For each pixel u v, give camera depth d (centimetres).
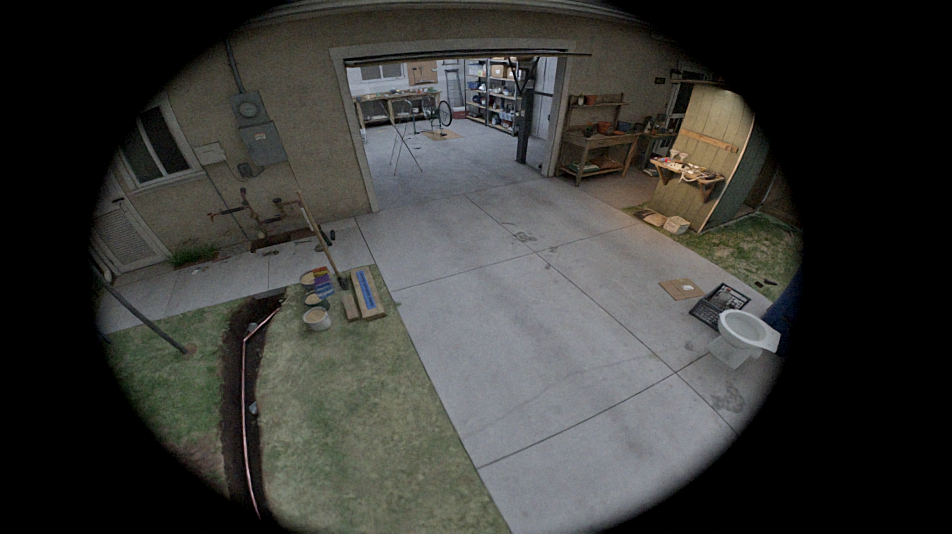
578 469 159.2
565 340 234.6
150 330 257.5
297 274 316.8
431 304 272.9
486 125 773.9
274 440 180.5
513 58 580.2
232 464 177.9
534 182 474.1
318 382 214.2
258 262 337.8
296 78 274.0
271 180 337.2
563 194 436.5
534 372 214.0
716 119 269.5
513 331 244.5
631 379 203.4
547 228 365.0
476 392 204.2
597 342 231.1
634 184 458.4
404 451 175.4
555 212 395.2
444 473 164.0
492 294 279.4
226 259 346.3
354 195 390.5
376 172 541.0
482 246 341.4
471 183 481.4
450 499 152.0
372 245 353.5
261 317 310.6
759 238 331.0
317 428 187.4
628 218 376.4
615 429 176.3
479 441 177.3
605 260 311.1
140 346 241.2
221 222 347.2
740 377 192.9
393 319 260.8
